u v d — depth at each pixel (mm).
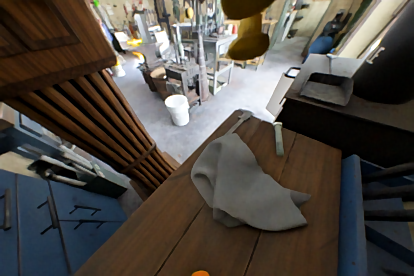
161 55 3051
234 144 359
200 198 269
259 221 213
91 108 354
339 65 491
